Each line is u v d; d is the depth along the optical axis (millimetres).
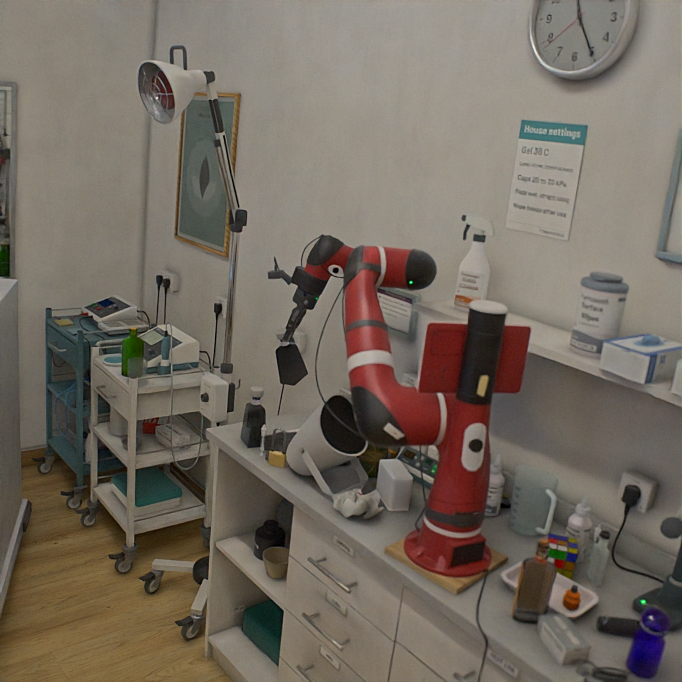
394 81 2317
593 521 1852
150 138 3705
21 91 3258
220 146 2350
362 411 1614
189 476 3660
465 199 2135
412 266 1808
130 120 3629
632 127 1710
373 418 1596
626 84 1710
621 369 1538
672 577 1557
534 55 1851
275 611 2541
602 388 1837
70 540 3151
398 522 1857
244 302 3127
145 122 3682
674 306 1670
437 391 1600
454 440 1607
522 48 1930
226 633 2542
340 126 2542
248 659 2424
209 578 2460
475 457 1595
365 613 1782
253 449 2187
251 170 3000
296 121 2736
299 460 1988
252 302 3078
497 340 1541
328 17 2540
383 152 2386
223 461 2352
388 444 1615
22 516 2934
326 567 1892
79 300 3715
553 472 1975
